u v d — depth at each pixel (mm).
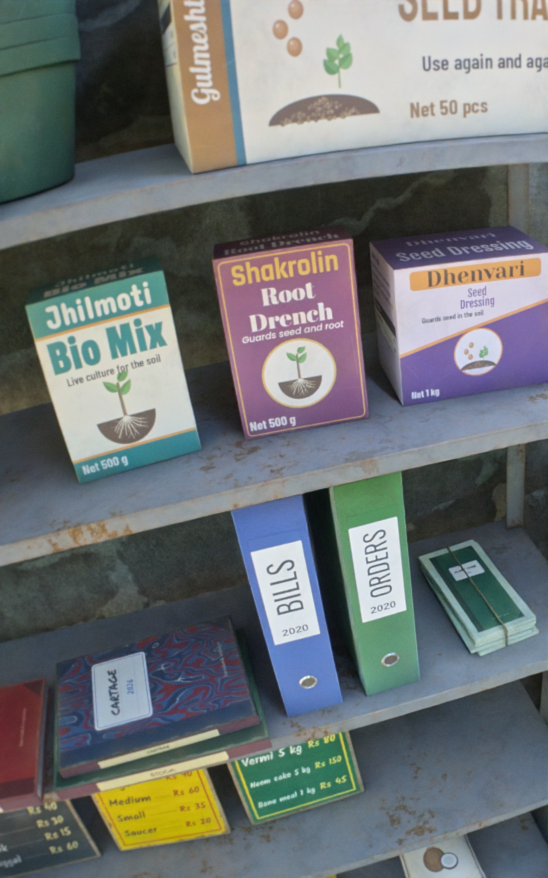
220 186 508
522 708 1332
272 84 492
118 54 680
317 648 836
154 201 495
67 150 548
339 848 1098
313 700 881
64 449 730
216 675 890
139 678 883
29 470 697
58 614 1046
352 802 1171
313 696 877
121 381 639
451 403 776
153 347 637
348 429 737
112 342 616
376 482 743
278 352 685
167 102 732
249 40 466
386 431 731
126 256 826
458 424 739
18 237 467
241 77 480
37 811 984
